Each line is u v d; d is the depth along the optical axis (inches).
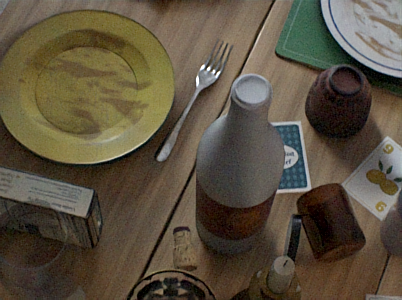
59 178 40.50
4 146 41.11
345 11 44.06
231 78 43.09
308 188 40.63
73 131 40.90
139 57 42.38
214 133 32.87
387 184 40.92
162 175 40.75
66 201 36.20
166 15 44.56
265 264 39.08
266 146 32.35
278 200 40.42
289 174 40.90
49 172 40.61
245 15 44.73
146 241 39.33
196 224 39.13
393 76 43.23
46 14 44.37
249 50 43.95
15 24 44.06
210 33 44.18
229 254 39.22
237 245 38.15
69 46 42.84
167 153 41.12
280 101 42.65
